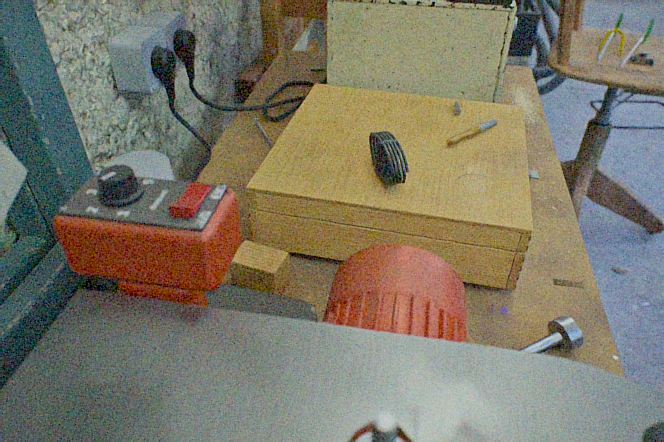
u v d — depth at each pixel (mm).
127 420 256
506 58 678
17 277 495
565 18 1351
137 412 260
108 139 696
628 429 254
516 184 526
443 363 284
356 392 269
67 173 479
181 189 323
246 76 1137
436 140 595
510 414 260
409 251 364
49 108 446
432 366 282
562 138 2248
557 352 473
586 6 3751
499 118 638
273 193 517
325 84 784
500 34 664
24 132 444
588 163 1678
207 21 959
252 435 251
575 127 2327
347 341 295
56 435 250
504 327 495
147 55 675
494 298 525
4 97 424
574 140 2235
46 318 481
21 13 403
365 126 620
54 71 447
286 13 1146
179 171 917
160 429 253
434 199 505
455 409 262
